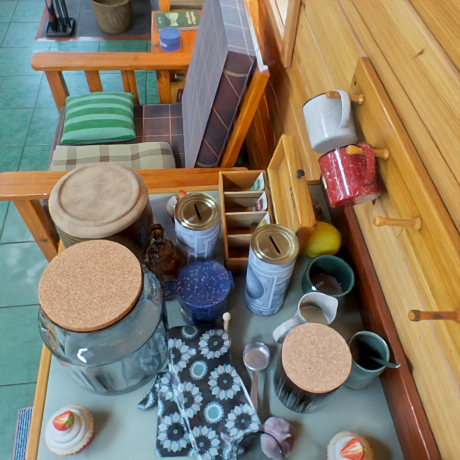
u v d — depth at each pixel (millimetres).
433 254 536
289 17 1161
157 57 1778
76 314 542
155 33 1961
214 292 693
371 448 628
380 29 681
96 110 1673
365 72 703
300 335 632
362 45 754
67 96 1852
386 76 672
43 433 652
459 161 504
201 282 701
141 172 1386
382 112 650
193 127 1483
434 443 592
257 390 683
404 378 644
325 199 954
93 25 3006
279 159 896
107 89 2594
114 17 2941
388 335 684
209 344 683
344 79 848
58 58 1721
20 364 1594
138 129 1768
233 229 891
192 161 1480
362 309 780
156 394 678
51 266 582
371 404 701
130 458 638
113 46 2872
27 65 2699
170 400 676
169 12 2037
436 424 592
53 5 2873
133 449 645
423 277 601
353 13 784
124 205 716
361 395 709
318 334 634
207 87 1318
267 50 1593
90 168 762
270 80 1575
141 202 727
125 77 1818
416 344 633
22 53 2773
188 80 1686
